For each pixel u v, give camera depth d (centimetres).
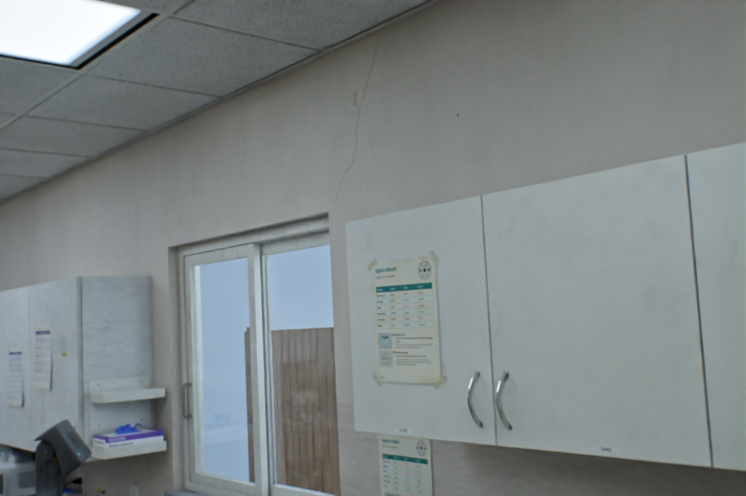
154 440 334.7
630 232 143.6
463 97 219.0
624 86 182.3
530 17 202.6
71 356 336.6
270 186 287.7
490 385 166.9
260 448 297.9
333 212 260.3
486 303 168.3
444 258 177.6
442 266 178.0
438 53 226.6
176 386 340.8
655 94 176.5
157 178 353.8
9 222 503.4
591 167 188.2
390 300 190.3
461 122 219.3
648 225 141.0
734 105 163.4
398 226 189.0
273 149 286.8
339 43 256.5
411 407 184.2
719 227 131.6
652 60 177.2
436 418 178.2
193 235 328.5
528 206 160.7
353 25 240.5
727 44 164.8
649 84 177.6
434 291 179.4
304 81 273.9
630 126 180.9
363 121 250.2
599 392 147.5
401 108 237.4
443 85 224.8
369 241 196.6
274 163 286.1
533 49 201.7
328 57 264.3
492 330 166.9
